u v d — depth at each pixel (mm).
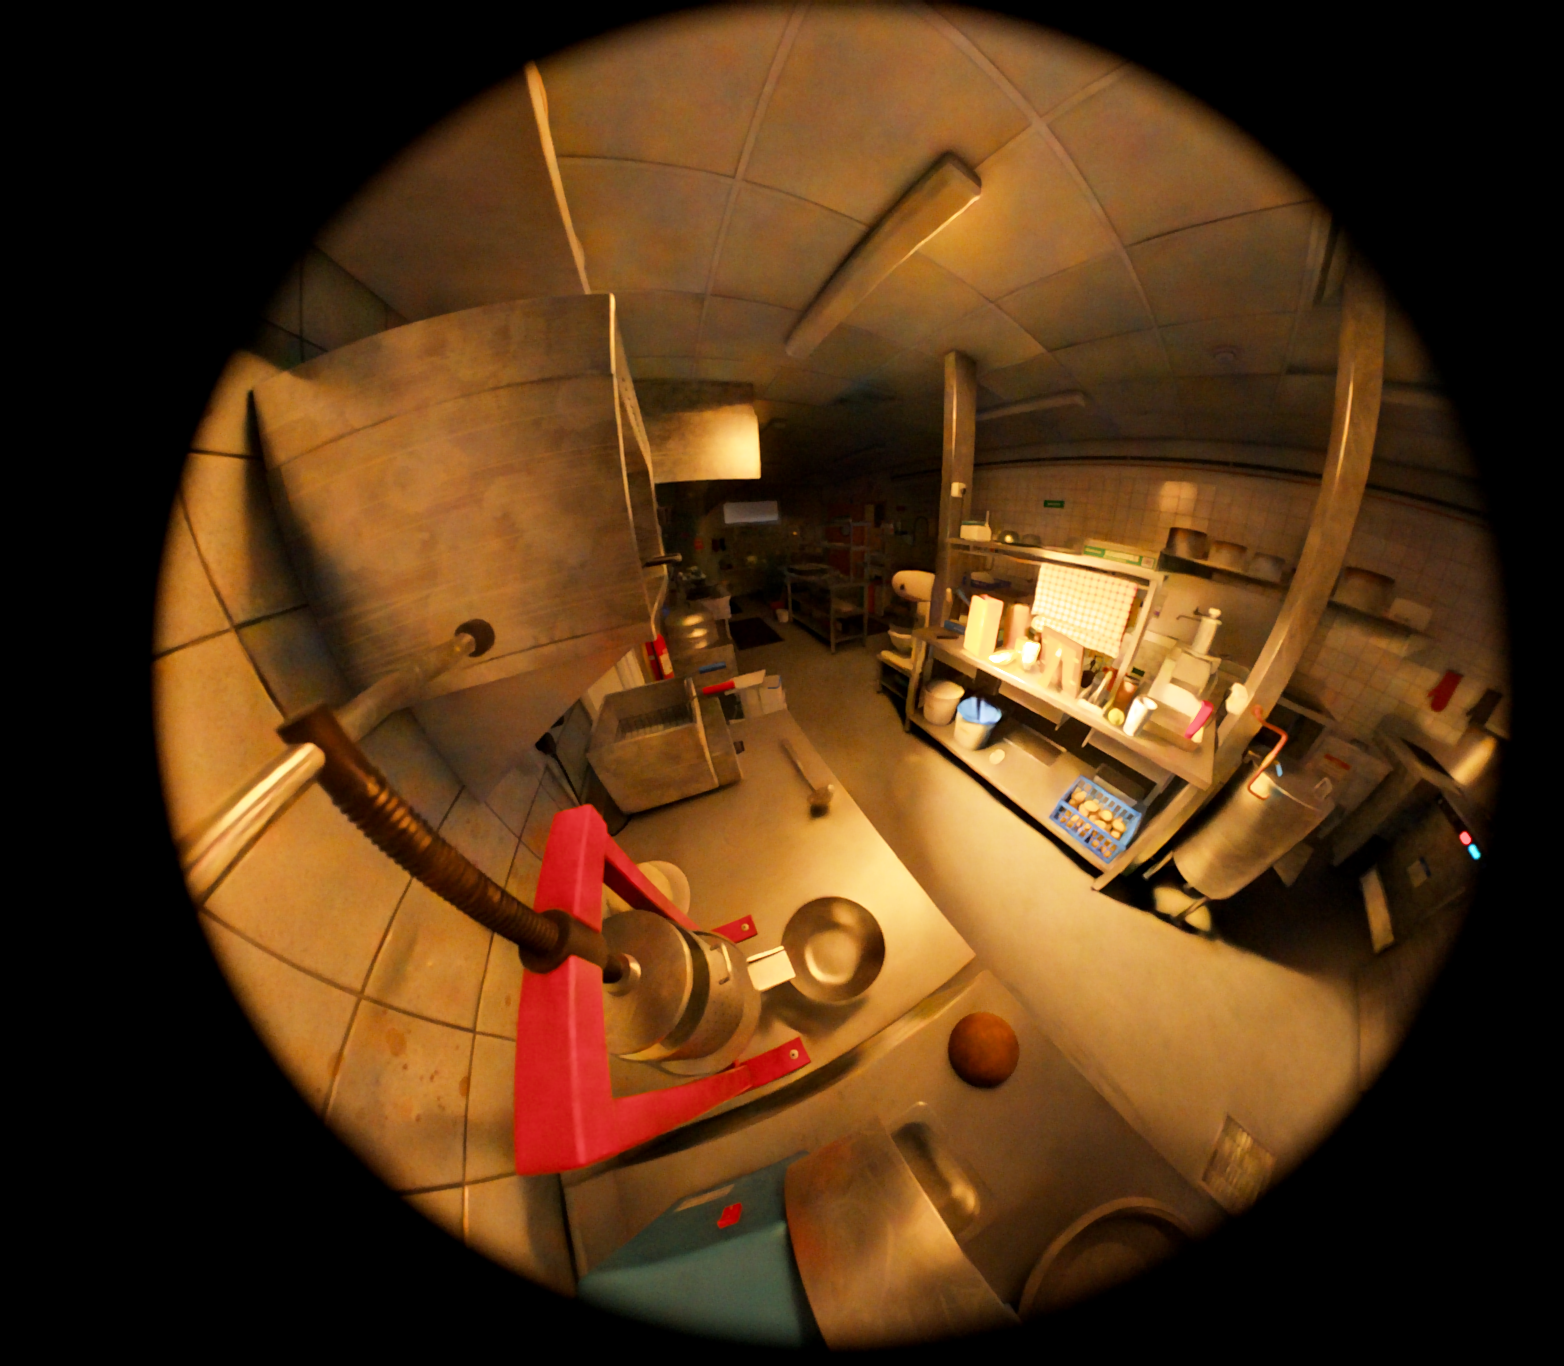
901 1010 324
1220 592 1458
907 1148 146
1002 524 3311
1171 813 733
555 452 172
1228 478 1152
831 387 1790
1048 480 2597
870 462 4425
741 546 6811
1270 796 477
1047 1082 185
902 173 268
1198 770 653
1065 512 2563
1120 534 2134
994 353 1152
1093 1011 596
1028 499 2890
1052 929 941
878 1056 266
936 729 2060
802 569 4029
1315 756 728
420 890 135
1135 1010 535
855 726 2439
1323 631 780
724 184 282
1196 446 1271
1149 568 833
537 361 127
